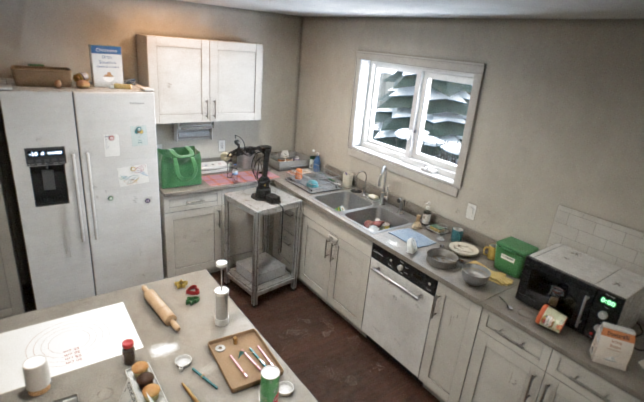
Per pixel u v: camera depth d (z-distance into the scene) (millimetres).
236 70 3834
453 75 3184
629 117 2200
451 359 2615
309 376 2941
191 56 3563
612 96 2249
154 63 3402
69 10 3238
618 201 2290
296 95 4665
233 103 3918
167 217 3594
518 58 2630
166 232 3632
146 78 3460
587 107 2352
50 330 1836
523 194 2720
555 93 2480
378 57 3584
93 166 3008
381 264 3015
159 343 1819
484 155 2911
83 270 3194
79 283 3207
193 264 3896
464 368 2532
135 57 3605
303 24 4408
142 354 1749
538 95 2560
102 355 1723
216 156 4334
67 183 2944
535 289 2437
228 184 3833
